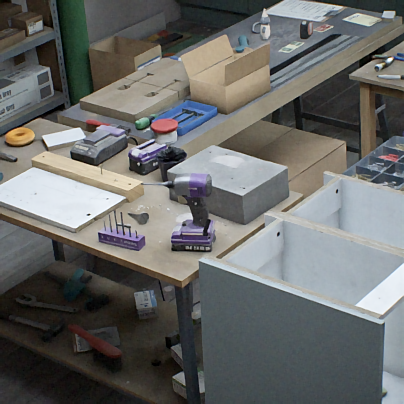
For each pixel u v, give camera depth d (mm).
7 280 4798
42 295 4180
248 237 3337
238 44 4783
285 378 3072
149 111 4189
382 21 4897
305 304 2927
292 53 4641
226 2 7145
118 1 7026
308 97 6236
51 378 4160
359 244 3135
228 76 4090
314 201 3397
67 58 6246
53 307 4084
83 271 4283
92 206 3523
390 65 4648
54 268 4345
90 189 3625
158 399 3580
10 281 4789
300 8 5115
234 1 7099
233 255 3136
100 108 4236
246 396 3200
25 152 3955
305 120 5973
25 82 6108
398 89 4465
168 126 3955
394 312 3155
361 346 2853
